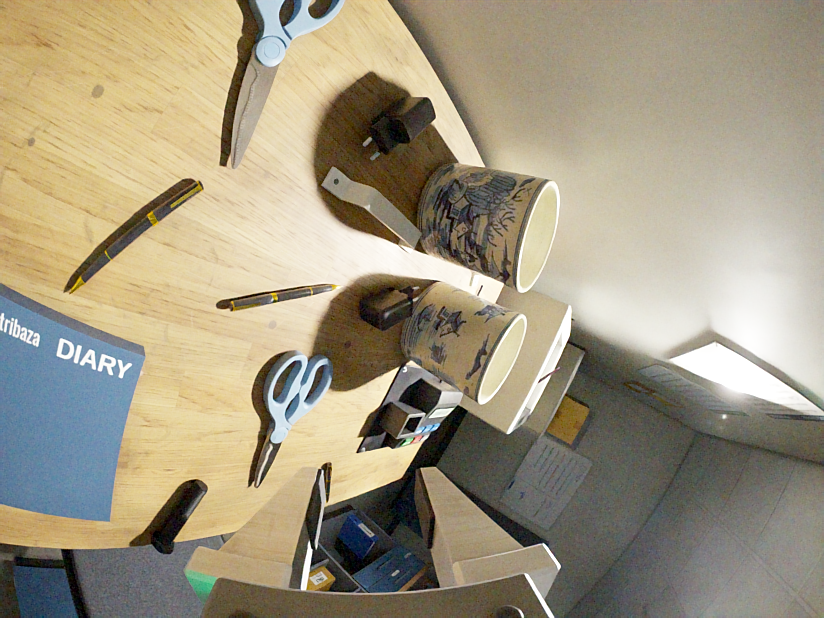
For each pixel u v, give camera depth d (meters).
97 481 0.145
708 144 0.169
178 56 0.114
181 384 0.221
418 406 0.566
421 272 0.447
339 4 0.164
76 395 0.126
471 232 0.337
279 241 0.254
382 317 0.346
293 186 0.241
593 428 2.717
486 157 0.463
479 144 0.436
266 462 0.331
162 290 0.183
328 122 0.235
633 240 0.428
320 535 1.948
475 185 0.331
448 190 0.348
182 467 0.241
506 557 0.062
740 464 1.108
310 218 0.269
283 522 0.076
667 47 0.117
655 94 0.171
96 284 0.137
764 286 0.242
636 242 0.427
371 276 0.368
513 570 0.057
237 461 0.303
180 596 0.294
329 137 0.244
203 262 0.204
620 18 0.122
